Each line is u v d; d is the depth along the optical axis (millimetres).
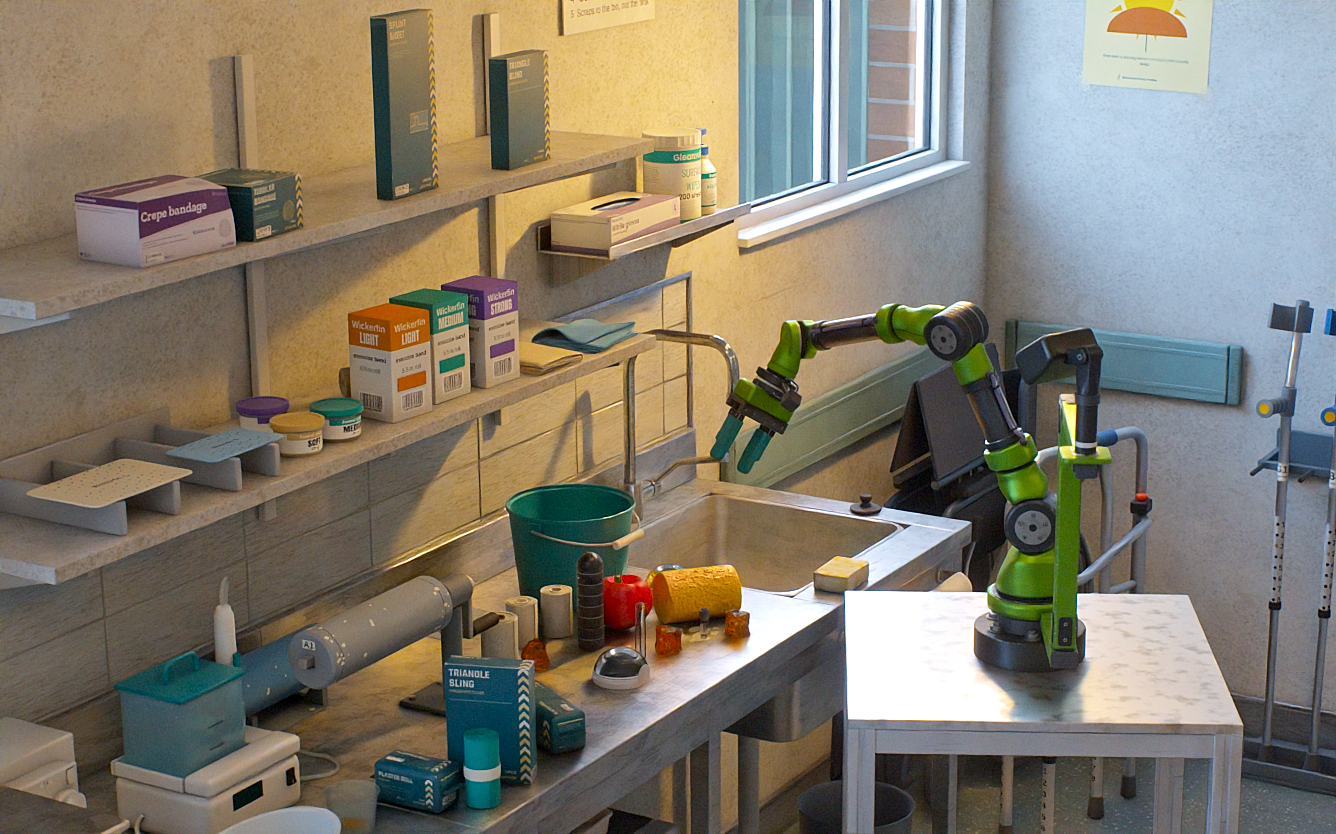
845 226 5351
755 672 3940
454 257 4144
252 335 3712
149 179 3278
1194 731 3588
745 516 4763
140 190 3198
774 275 5106
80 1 3340
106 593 3531
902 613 4048
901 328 3807
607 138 4119
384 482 4059
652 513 4672
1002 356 6049
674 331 4483
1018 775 5723
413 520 4142
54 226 3352
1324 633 5589
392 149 3570
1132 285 5833
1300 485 5731
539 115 3880
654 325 4726
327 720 3704
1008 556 3839
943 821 4737
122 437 3456
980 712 3635
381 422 3679
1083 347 3222
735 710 3937
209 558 3712
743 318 5017
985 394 3757
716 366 4948
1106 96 5761
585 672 3882
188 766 3353
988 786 5666
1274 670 5671
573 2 4336
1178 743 3596
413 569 4122
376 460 4033
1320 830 5420
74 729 3480
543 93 3882
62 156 3348
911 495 5510
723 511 4785
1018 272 5977
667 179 4501
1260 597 5844
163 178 3284
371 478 4028
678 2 4649
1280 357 5686
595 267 4336
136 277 3104
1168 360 5807
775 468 5174
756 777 4611
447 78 4064
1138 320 5845
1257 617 5859
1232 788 3607
